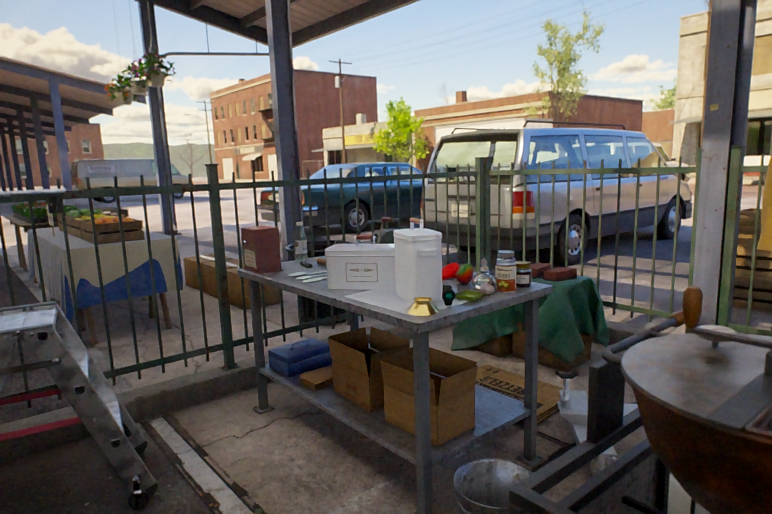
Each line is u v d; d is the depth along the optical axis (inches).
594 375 44.02
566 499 44.06
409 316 71.83
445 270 94.70
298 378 106.71
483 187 176.95
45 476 92.44
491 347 143.08
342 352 94.78
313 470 91.57
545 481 40.30
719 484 32.17
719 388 34.58
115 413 89.56
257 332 111.73
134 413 110.81
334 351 97.17
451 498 82.63
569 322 125.23
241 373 125.17
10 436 75.13
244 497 84.49
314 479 88.91
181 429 107.78
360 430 85.92
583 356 135.18
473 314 75.12
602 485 46.38
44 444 101.01
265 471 91.76
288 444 100.49
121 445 81.32
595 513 47.48
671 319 51.56
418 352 71.93
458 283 90.31
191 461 95.72
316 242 189.94
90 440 104.47
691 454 33.05
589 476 87.08
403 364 89.95
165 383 118.22
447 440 80.64
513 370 132.30
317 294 87.07
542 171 159.71
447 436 80.54
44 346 74.53
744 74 120.63
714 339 40.68
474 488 73.40
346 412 91.23
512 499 39.14
